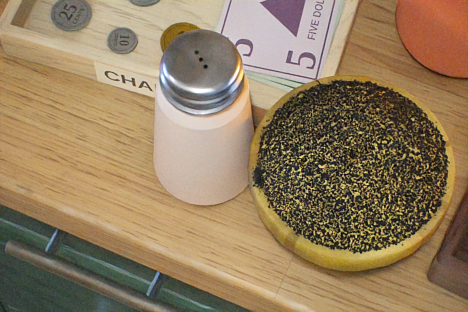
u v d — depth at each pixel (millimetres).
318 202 483
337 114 497
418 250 557
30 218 737
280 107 517
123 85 592
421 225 490
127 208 565
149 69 574
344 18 590
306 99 512
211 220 563
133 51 602
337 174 482
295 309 544
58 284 867
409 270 552
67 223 580
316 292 546
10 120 588
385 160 485
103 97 595
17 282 923
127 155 579
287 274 550
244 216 564
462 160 581
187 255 554
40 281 884
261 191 497
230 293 565
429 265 553
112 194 569
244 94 502
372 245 484
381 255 484
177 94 479
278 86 593
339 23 589
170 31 606
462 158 582
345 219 481
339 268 495
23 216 741
